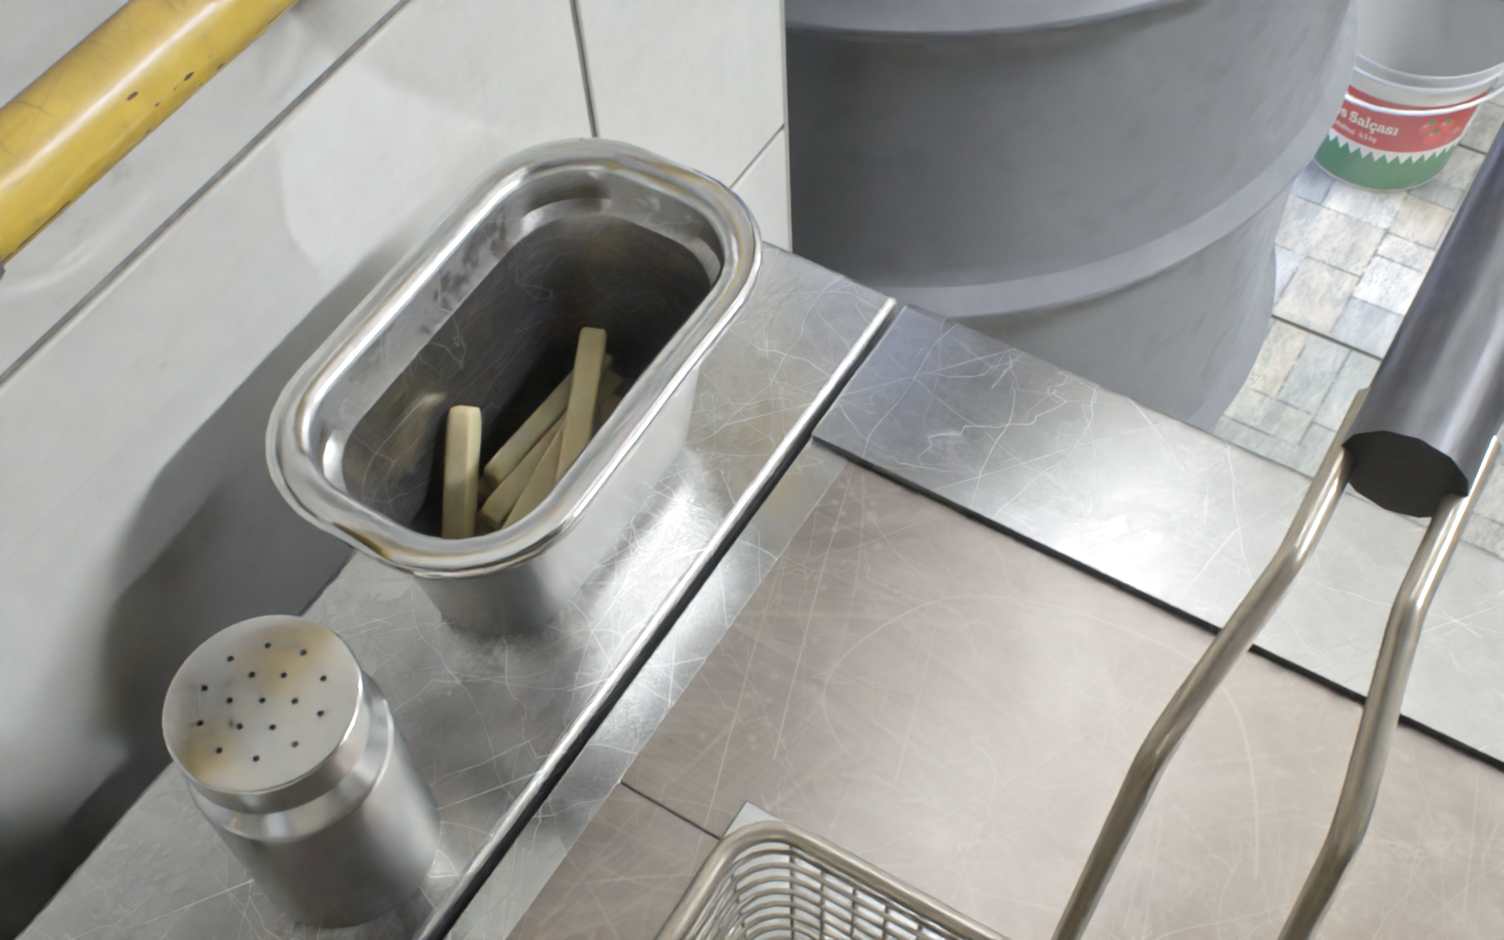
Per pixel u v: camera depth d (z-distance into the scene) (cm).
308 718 45.6
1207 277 116.6
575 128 69.5
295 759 44.9
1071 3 87.5
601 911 52.9
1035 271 106.2
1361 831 30.1
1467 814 53.2
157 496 56.4
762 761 55.5
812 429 63.5
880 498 61.1
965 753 55.3
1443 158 182.0
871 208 101.3
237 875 53.8
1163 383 124.6
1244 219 110.0
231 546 61.3
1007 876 52.9
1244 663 56.6
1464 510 31.2
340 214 58.4
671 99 75.7
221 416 57.5
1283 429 168.0
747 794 54.9
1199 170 104.8
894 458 61.5
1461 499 31.3
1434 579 30.6
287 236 56.4
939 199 100.2
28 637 53.9
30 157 39.8
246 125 52.4
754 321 65.5
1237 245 116.9
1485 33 180.0
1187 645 57.1
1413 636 30.3
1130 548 58.9
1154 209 105.5
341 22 54.1
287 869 48.2
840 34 88.6
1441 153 180.4
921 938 42.2
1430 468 31.2
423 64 58.8
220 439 58.0
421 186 61.8
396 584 59.6
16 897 59.3
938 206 100.7
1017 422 62.2
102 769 60.4
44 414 50.2
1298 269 179.5
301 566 65.9
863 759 55.4
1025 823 53.8
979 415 62.4
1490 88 173.6
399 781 49.0
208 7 42.6
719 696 56.9
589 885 53.4
